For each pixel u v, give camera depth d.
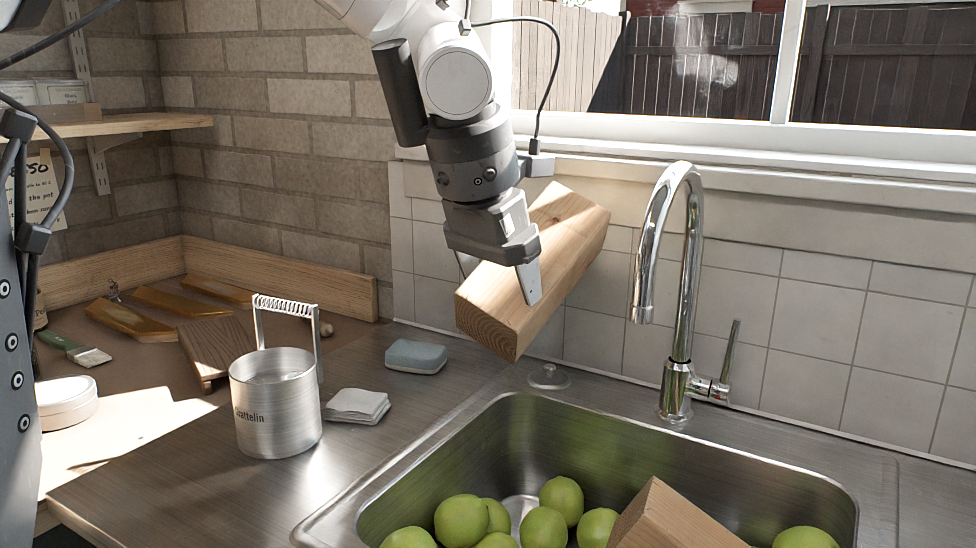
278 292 1.352
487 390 0.950
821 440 0.828
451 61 0.537
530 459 0.971
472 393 0.939
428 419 0.875
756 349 0.871
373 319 1.229
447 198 0.642
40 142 1.226
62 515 0.706
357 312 1.242
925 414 0.783
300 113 1.213
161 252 1.454
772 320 0.850
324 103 1.175
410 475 0.766
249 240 1.392
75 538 0.800
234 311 1.281
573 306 1.003
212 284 1.375
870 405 0.814
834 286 0.799
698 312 0.900
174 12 1.326
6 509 0.275
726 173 0.812
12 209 1.203
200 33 1.301
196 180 1.435
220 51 1.284
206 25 1.286
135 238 1.419
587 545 0.833
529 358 1.062
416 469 0.776
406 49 0.579
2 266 0.263
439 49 0.532
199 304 1.261
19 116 0.255
